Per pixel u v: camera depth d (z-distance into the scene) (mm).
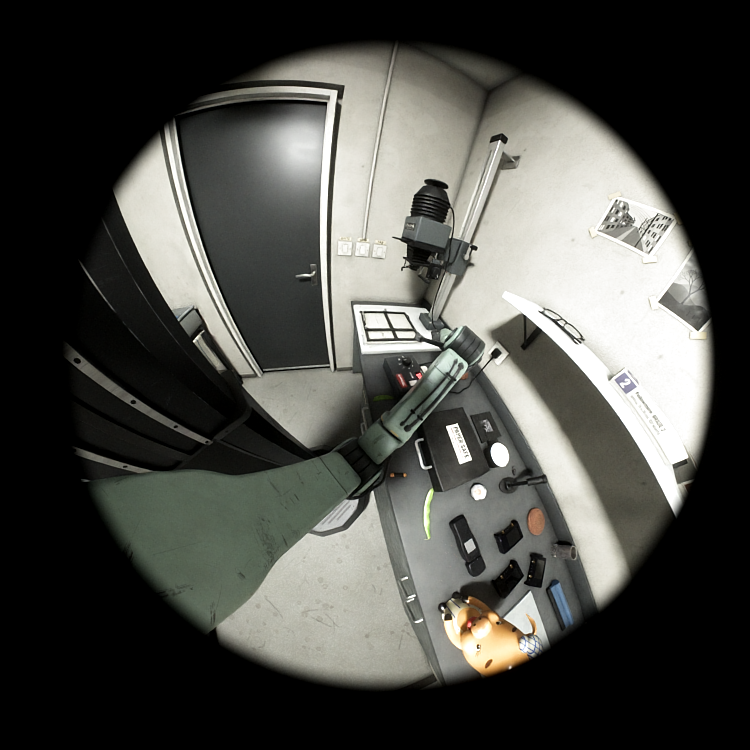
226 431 164
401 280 1062
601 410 245
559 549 208
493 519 332
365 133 353
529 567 206
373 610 403
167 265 430
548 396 416
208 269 601
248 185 409
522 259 442
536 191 289
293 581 448
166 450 91
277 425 346
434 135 379
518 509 349
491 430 561
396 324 881
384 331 813
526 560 226
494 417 612
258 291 872
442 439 450
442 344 385
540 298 414
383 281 1038
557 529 268
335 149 427
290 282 911
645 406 95
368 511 868
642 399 101
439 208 430
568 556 169
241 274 743
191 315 645
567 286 315
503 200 421
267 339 1185
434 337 479
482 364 727
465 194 592
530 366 485
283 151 350
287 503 90
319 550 629
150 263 357
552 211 274
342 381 1586
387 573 589
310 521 90
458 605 147
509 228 449
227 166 294
